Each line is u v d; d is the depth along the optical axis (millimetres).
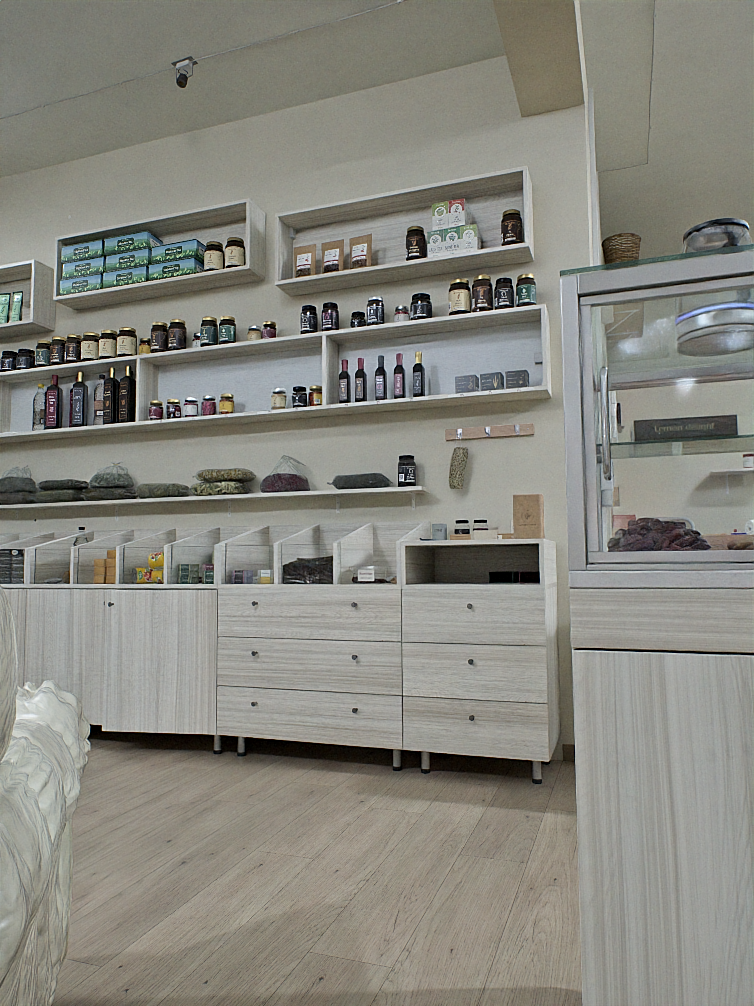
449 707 2757
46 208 4234
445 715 2760
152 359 3750
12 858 706
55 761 1073
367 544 3301
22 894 695
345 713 2896
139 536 3819
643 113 3798
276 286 3675
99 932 1640
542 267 3223
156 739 3465
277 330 3654
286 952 1549
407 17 3118
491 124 3352
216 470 3573
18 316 4065
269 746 3314
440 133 3434
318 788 2684
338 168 3604
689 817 852
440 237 3230
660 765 866
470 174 3369
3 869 676
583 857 888
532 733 2647
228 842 2167
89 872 1962
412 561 2953
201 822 2338
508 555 3162
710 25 3179
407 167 3479
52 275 4138
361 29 3186
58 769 1071
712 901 837
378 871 1954
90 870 1975
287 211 3492
